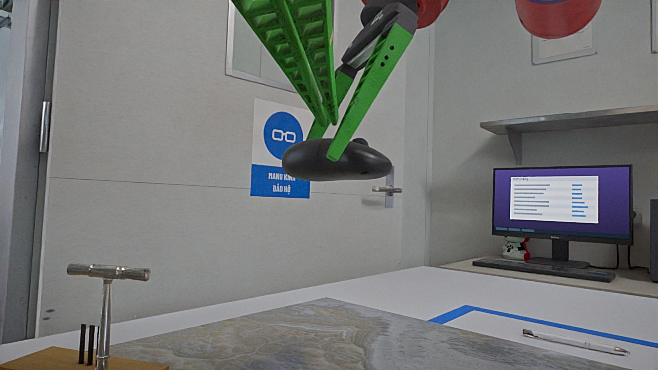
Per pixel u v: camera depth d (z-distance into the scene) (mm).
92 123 835
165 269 927
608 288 1195
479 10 2106
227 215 1032
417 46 2108
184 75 964
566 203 1621
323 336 616
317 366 502
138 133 893
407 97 2024
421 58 2140
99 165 842
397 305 828
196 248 976
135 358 507
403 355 549
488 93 2049
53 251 786
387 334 636
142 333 604
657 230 1313
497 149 2003
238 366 494
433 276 1187
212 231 1004
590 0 476
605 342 638
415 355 551
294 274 1168
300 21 269
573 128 1778
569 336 662
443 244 2149
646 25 1657
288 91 1165
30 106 837
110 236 853
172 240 939
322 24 281
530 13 504
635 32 1679
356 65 448
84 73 827
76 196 813
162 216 925
